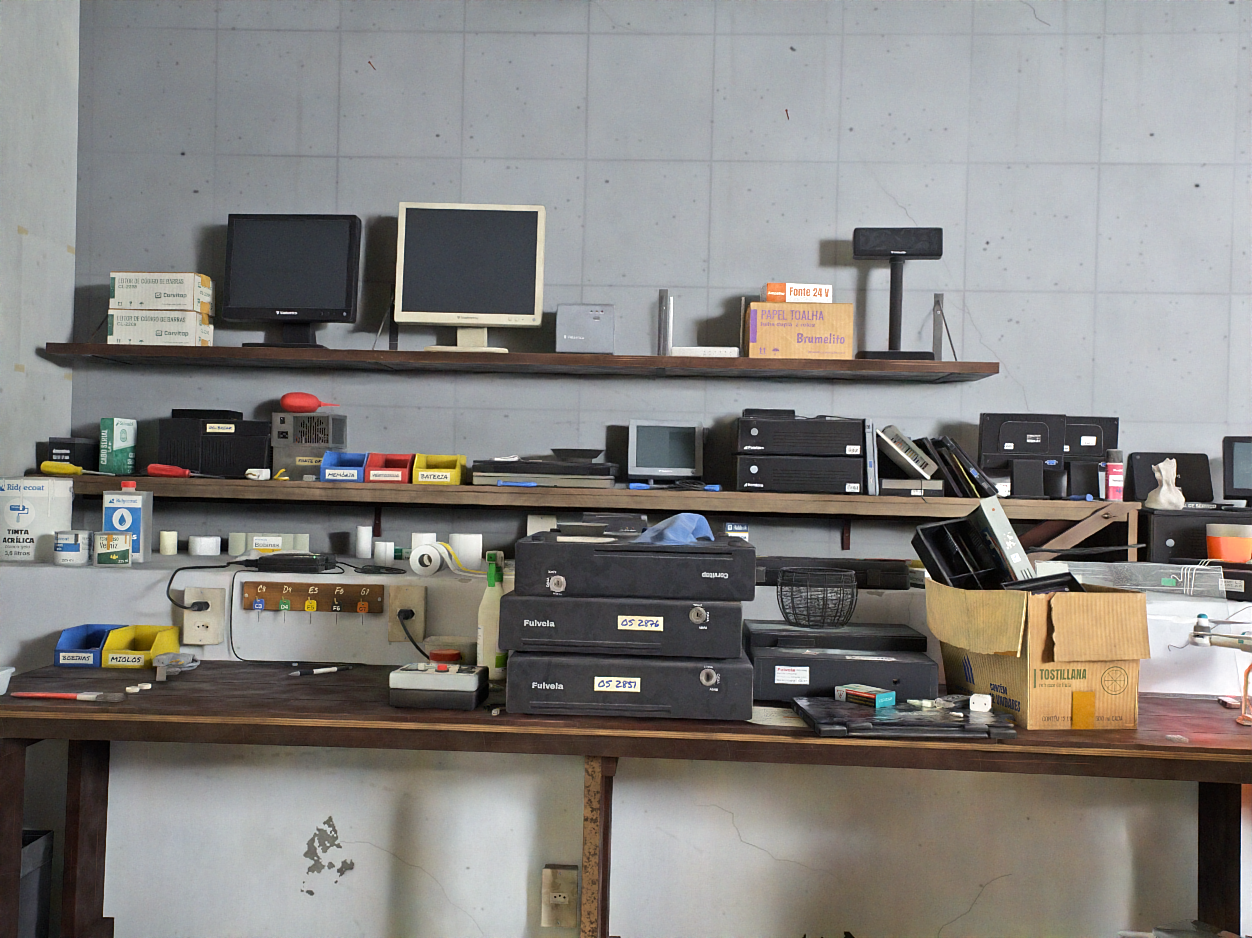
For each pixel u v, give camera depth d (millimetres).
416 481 2783
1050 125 2984
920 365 2778
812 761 1874
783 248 3014
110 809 2450
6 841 2050
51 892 2454
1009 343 2984
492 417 3047
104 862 2403
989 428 2835
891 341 2879
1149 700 2242
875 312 3001
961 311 2991
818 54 3015
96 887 2374
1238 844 2187
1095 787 2352
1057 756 1855
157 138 3098
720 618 1907
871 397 3000
